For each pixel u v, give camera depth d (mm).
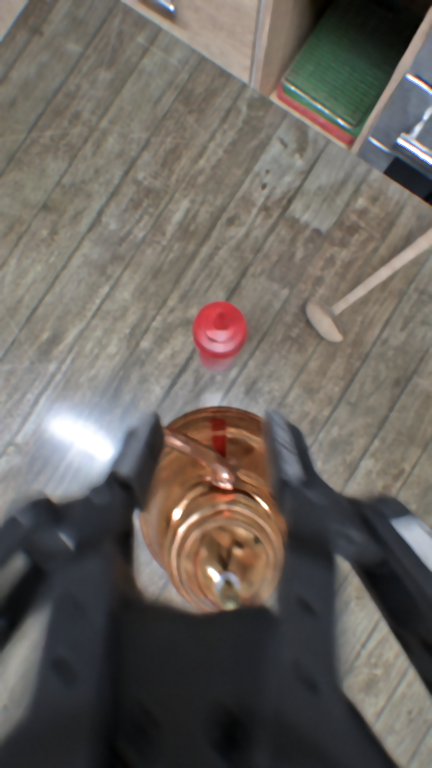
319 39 611
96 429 390
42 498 73
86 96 396
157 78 399
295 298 401
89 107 396
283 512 83
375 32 613
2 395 386
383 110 495
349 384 402
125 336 393
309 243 403
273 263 401
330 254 404
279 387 399
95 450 390
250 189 401
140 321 394
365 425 402
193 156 399
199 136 400
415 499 403
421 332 407
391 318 406
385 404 404
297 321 401
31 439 387
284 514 82
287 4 494
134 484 83
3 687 381
